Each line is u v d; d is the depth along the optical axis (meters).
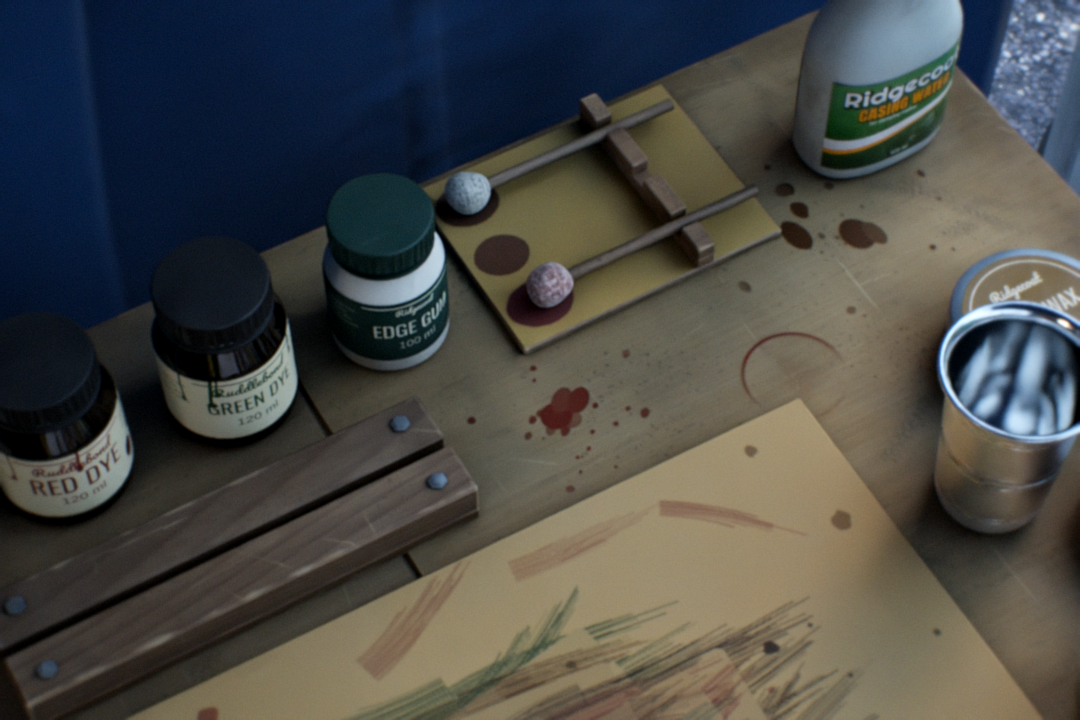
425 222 1.004
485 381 1.059
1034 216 1.117
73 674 0.938
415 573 0.999
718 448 1.028
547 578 0.988
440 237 1.111
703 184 1.124
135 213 1.161
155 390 1.056
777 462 1.024
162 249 1.196
